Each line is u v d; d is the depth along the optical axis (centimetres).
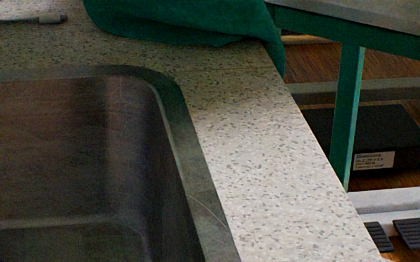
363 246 57.0
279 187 62.5
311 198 61.4
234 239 57.3
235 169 64.3
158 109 71.9
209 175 63.1
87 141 78.0
